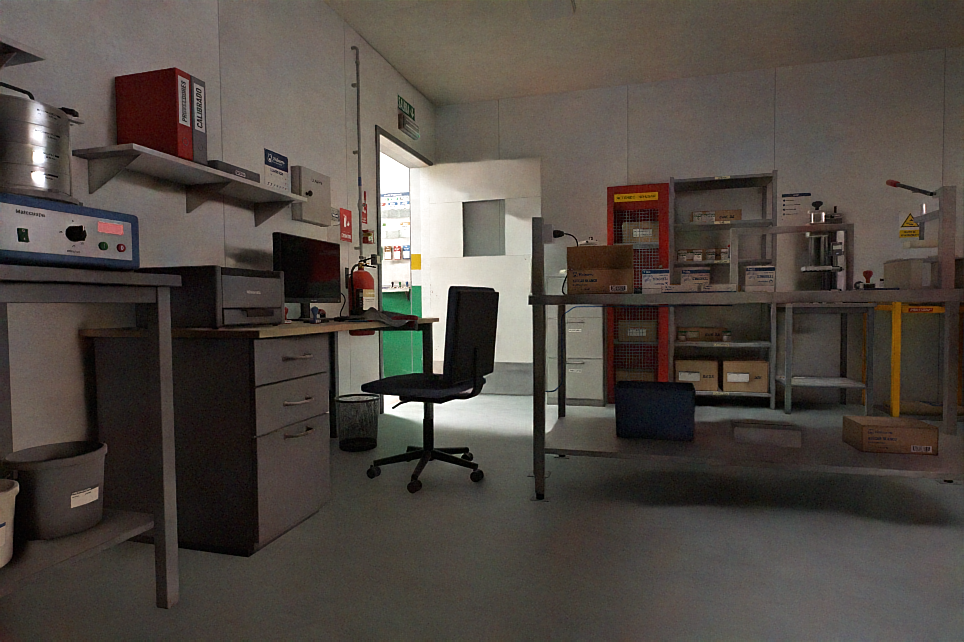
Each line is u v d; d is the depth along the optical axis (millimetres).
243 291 1918
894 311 3795
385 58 4237
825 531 1964
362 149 3912
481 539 1924
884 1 3498
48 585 1632
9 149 1285
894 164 4272
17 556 1286
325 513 2179
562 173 4970
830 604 1490
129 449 1908
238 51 2710
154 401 1479
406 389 2435
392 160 5416
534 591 1572
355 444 3247
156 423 1480
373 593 1569
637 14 3628
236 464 1789
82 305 1956
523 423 3796
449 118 5240
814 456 2127
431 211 5110
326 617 1450
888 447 2158
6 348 1666
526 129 5043
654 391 2395
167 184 2306
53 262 1292
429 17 3641
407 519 2110
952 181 4174
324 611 1479
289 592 1579
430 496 2362
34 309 1802
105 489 1945
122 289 1368
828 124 4383
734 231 2521
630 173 4809
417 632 1380
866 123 4312
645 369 4649
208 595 1567
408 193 5371
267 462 1817
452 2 3463
